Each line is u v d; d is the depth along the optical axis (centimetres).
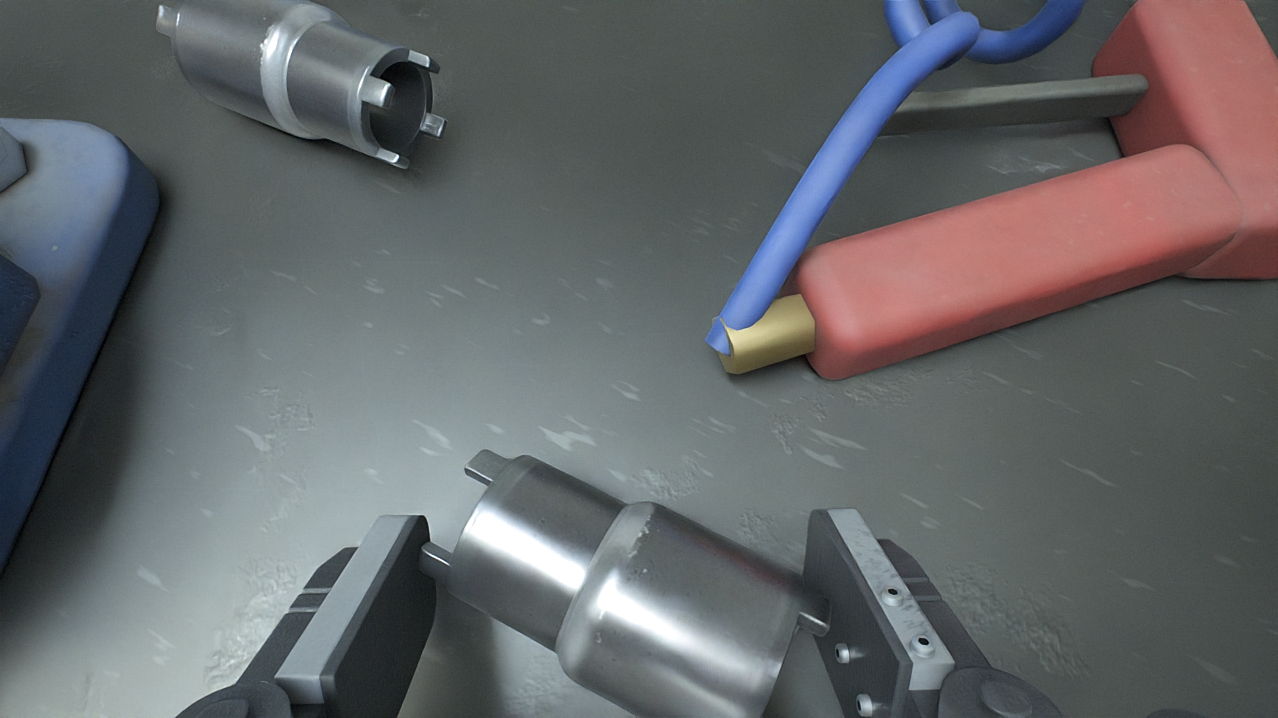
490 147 17.0
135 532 12.6
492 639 11.9
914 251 13.0
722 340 12.9
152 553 12.4
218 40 14.6
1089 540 12.8
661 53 18.6
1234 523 13.0
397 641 9.5
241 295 14.9
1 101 17.4
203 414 13.7
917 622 8.3
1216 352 14.7
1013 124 16.6
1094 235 13.2
